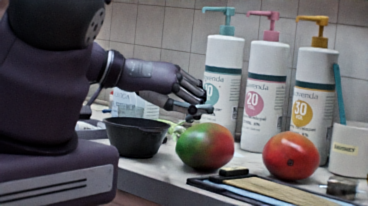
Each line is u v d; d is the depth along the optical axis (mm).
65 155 973
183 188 1304
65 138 976
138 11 2136
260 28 1827
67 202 979
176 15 2029
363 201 1319
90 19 922
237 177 1342
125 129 1483
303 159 1392
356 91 1639
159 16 2075
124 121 1592
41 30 907
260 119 1687
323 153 1609
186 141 1419
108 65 1303
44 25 904
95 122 1815
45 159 941
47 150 950
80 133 1646
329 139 1692
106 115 2051
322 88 1583
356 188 1307
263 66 1675
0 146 923
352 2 1641
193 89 1348
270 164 1412
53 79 926
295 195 1256
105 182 1037
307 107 1591
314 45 1601
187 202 1297
